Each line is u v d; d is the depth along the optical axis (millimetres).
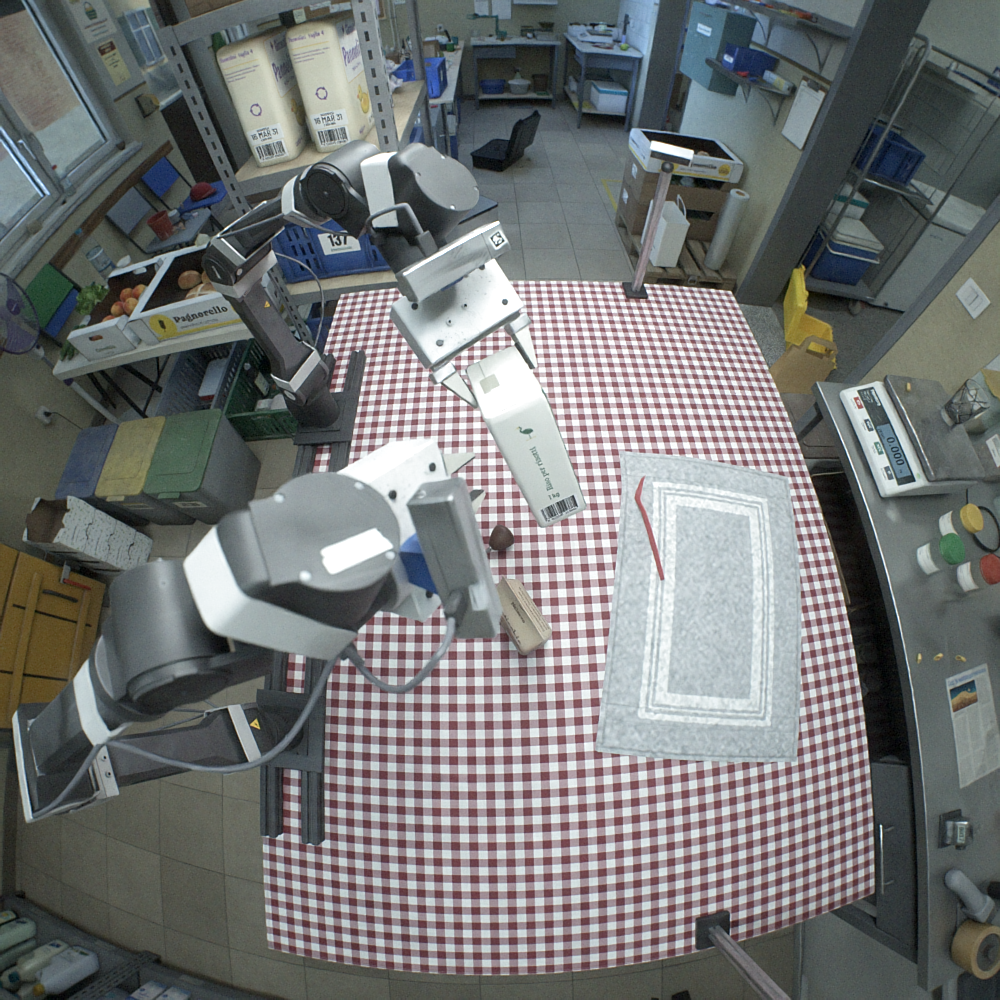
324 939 464
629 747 603
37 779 166
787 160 1527
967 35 956
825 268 2064
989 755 494
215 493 1469
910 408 733
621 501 783
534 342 959
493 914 494
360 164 292
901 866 502
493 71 3691
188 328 1209
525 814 567
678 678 646
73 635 1306
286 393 714
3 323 1108
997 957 276
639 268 956
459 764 603
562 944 467
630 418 866
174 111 2289
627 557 737
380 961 452
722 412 872
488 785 588
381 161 264
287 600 155
